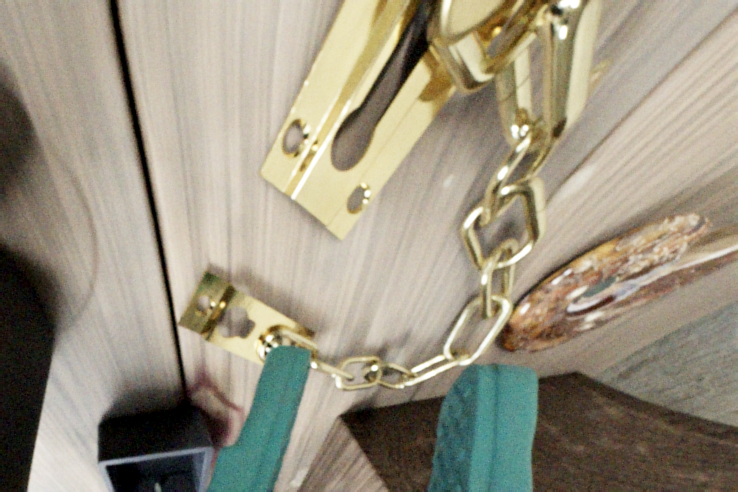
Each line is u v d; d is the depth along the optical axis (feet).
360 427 0.488
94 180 0.225
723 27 0.191
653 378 0.439
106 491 0.697
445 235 0.261
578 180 0.230
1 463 0.183
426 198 0.235
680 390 0.423
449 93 0.178
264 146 0.208
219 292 0.311
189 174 0.225
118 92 0.179
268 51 0.164
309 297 0.326
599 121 0.204
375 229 0.260
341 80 0.171
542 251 0.274
